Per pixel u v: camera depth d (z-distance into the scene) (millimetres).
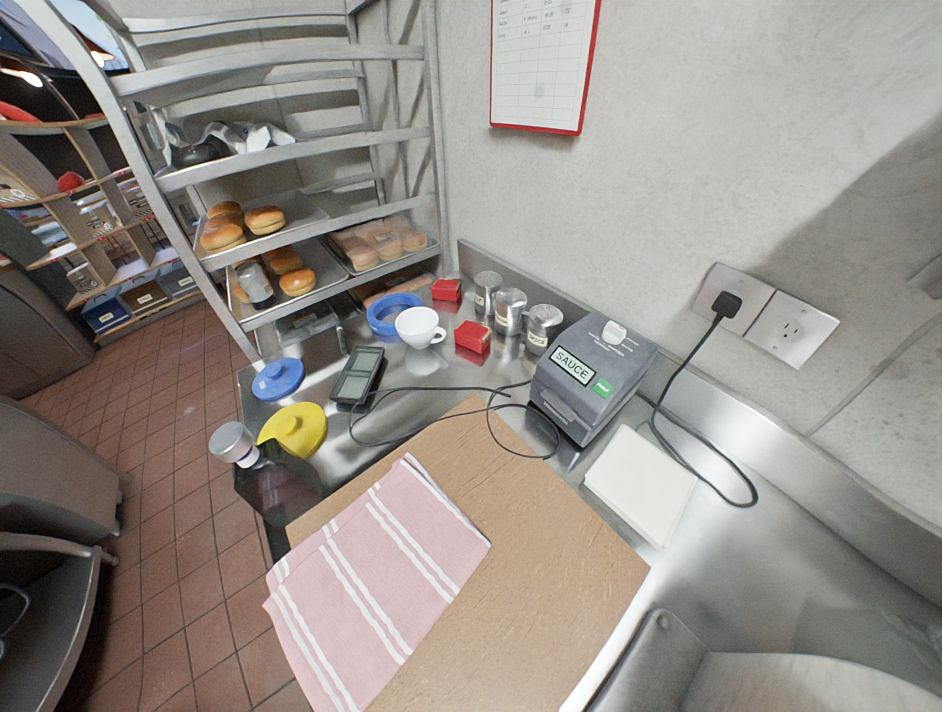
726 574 311
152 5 481
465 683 254
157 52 533
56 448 831
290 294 727
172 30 501
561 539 355
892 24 160
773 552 320
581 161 459
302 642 271
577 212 509
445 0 501
